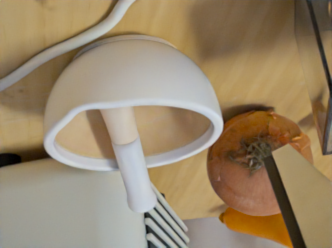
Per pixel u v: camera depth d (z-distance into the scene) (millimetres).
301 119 505
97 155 406
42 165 470
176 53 354
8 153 496
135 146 387
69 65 356
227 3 344
